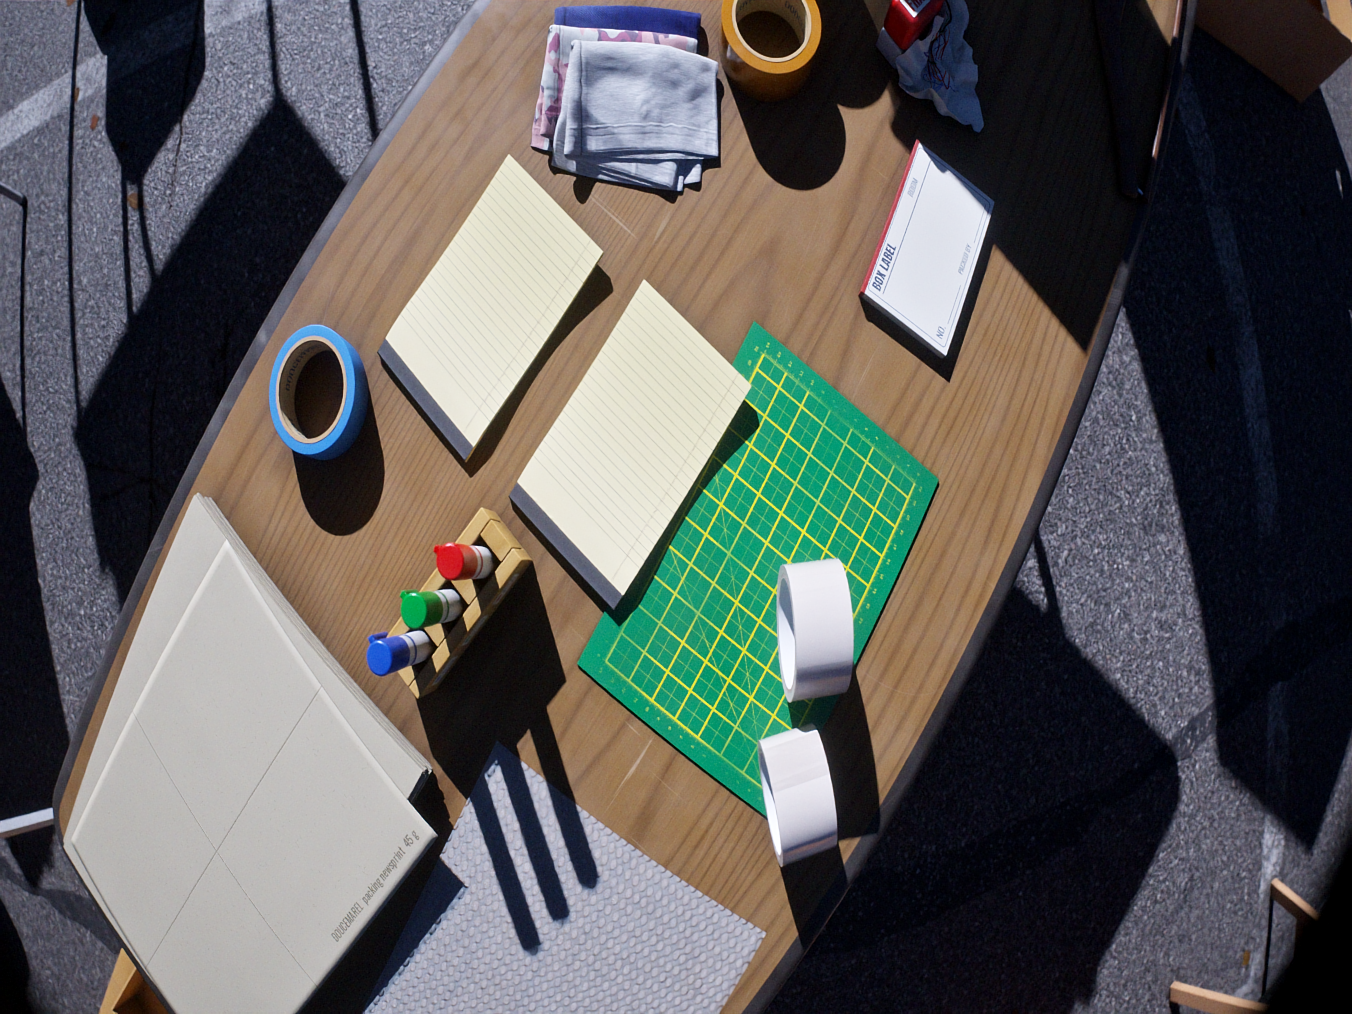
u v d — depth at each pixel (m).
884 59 0.747
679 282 0.705
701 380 0.674
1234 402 1.407
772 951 0.590
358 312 0.705
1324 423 1.386
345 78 1.577
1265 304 1.451
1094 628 1.330
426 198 0.725
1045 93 0.741
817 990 1.213
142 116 1.586
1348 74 1.602
